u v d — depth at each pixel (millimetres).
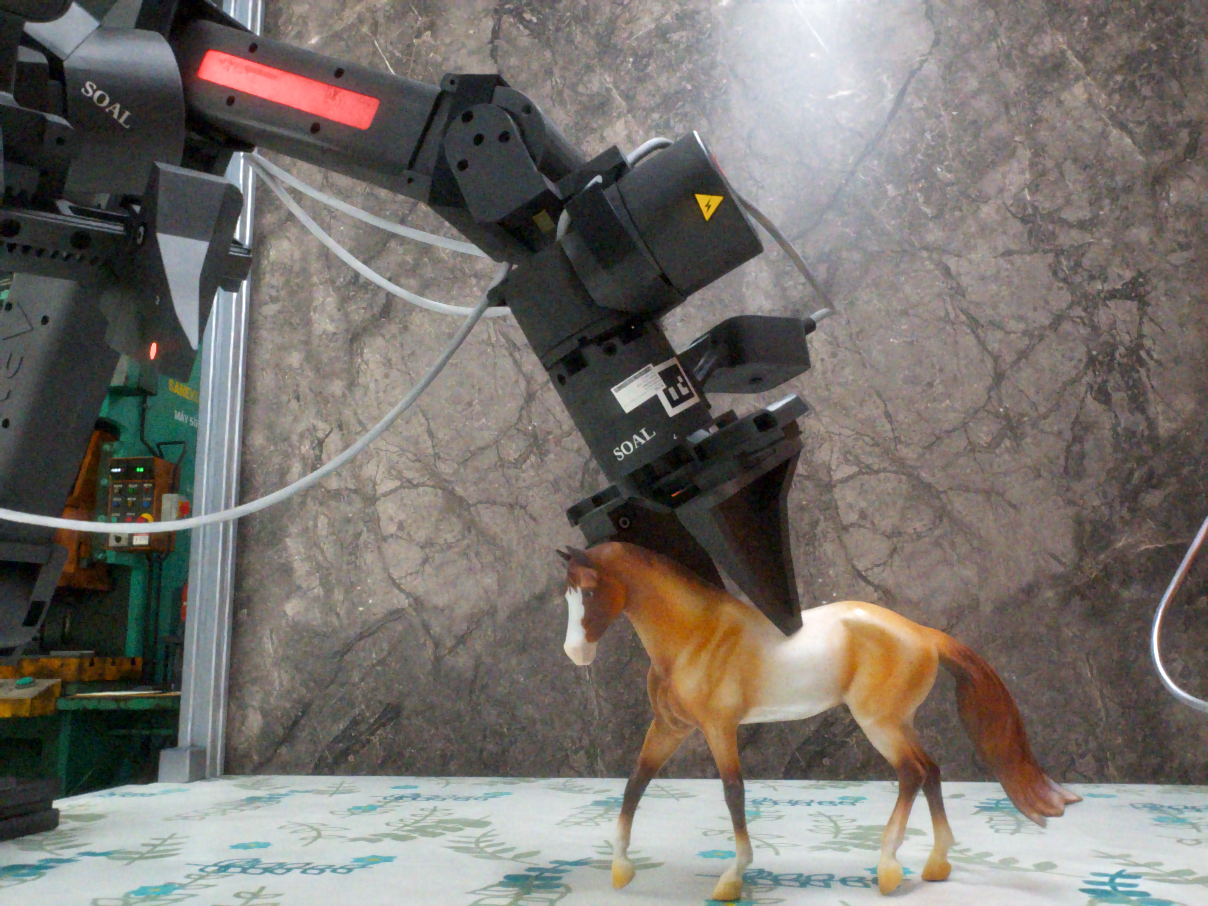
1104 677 866
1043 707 869
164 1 574
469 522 968
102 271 349
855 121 980
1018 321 927
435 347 1002
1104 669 867
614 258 468
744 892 481
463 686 942
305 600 978
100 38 394
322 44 1077
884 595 903
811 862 547
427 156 522
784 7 1010
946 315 937
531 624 943
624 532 519
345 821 691
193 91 581
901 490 916
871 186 967
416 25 1065
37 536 618
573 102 1025
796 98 992
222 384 995
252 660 975
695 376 510
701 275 479
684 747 905
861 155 974
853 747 885
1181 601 868
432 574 964
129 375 4801
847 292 953
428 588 962
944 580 898
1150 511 883
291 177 635
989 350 926
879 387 934
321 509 991
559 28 1041
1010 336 925
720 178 457
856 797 783
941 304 939
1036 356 919
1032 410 912
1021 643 880
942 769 872
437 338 1003
